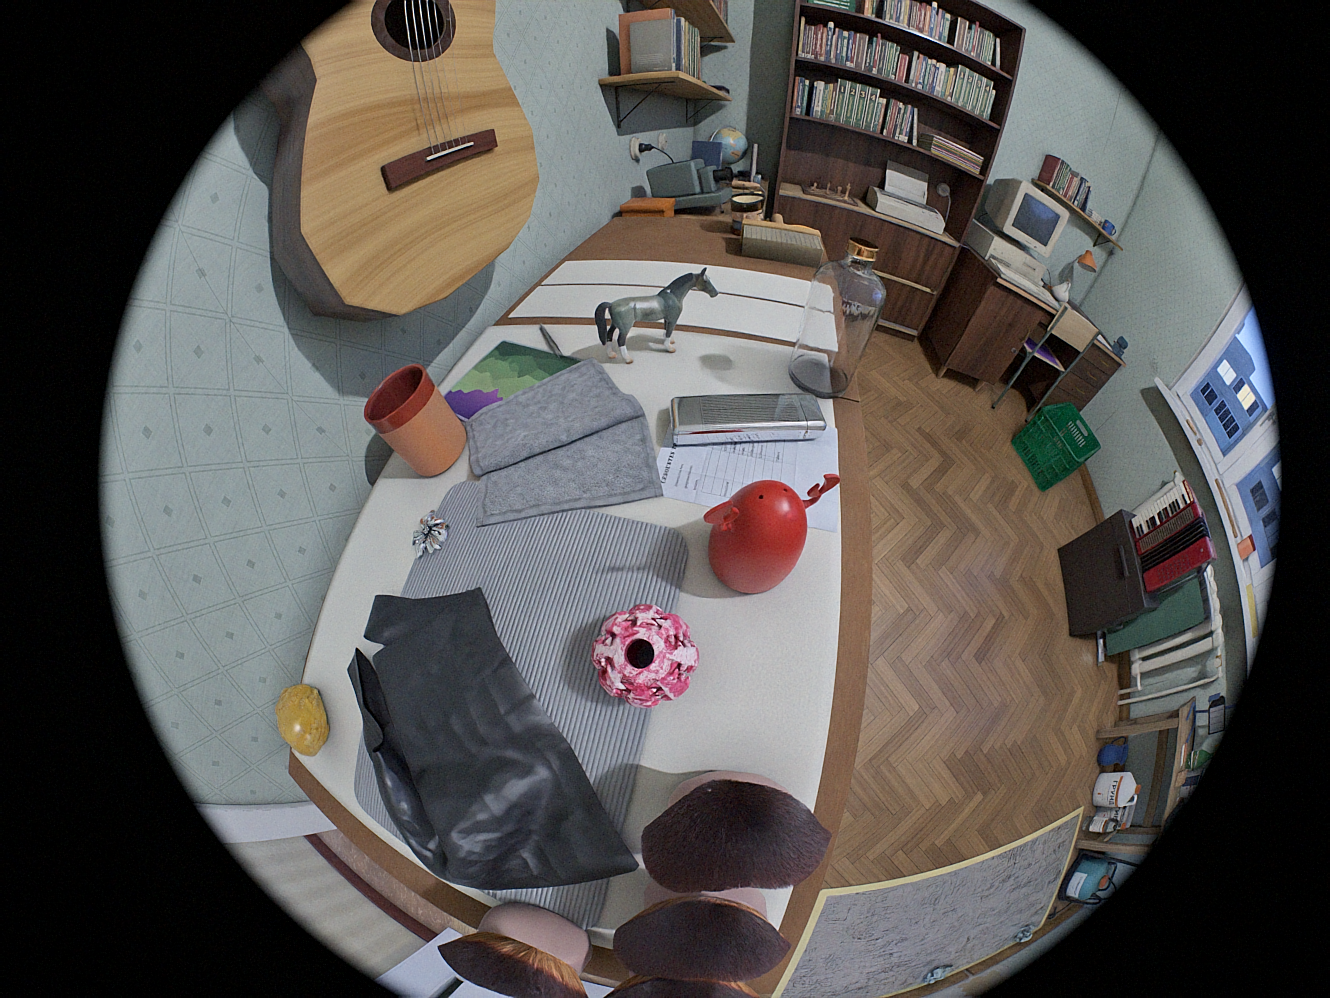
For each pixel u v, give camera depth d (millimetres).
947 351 1467
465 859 106
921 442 1377
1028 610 940
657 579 268
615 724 208
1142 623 545
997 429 1454
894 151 1045
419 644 211
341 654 208
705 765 197
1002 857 391
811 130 1097
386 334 310
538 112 363
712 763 197
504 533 285
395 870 97
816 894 126
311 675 187
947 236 1204
